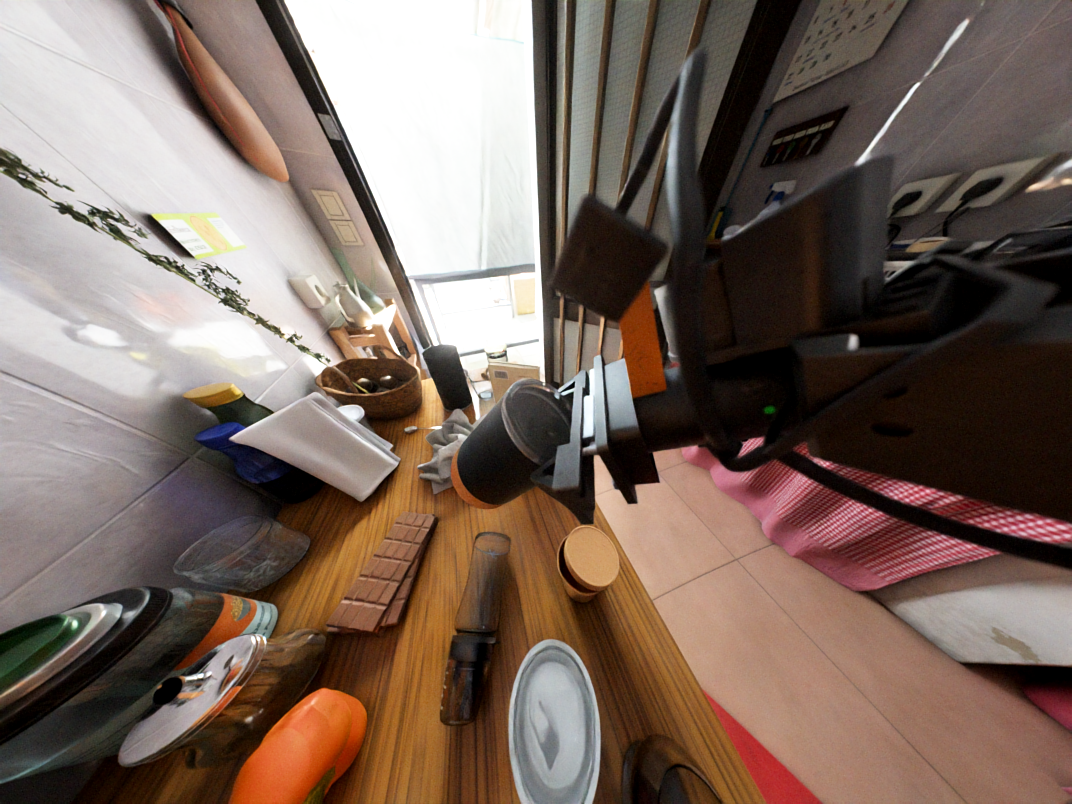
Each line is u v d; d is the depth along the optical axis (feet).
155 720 0.922
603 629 1.235
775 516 3.699
